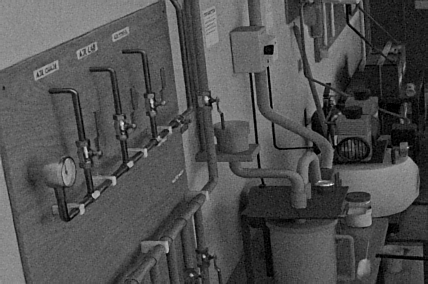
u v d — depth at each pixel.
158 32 2.342
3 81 1.559
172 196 2.439
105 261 1.987
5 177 1.591
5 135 1.564
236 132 2.657
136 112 2.181
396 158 3.732
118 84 2.071
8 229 1.599
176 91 2.481
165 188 2.383
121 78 2.089
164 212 2.373
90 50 1.918
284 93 4.004
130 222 2.135
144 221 2.227
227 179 3.047
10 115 1.582
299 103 4.356
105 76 1.998
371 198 3.641
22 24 1.657
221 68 2.988
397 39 6.841
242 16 3.274
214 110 2.901
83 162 1.760
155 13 2.322
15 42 1.631
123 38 2.104
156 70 2.324
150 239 2.267
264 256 3.171
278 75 3.882
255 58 3.102
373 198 3.641
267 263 3.021
